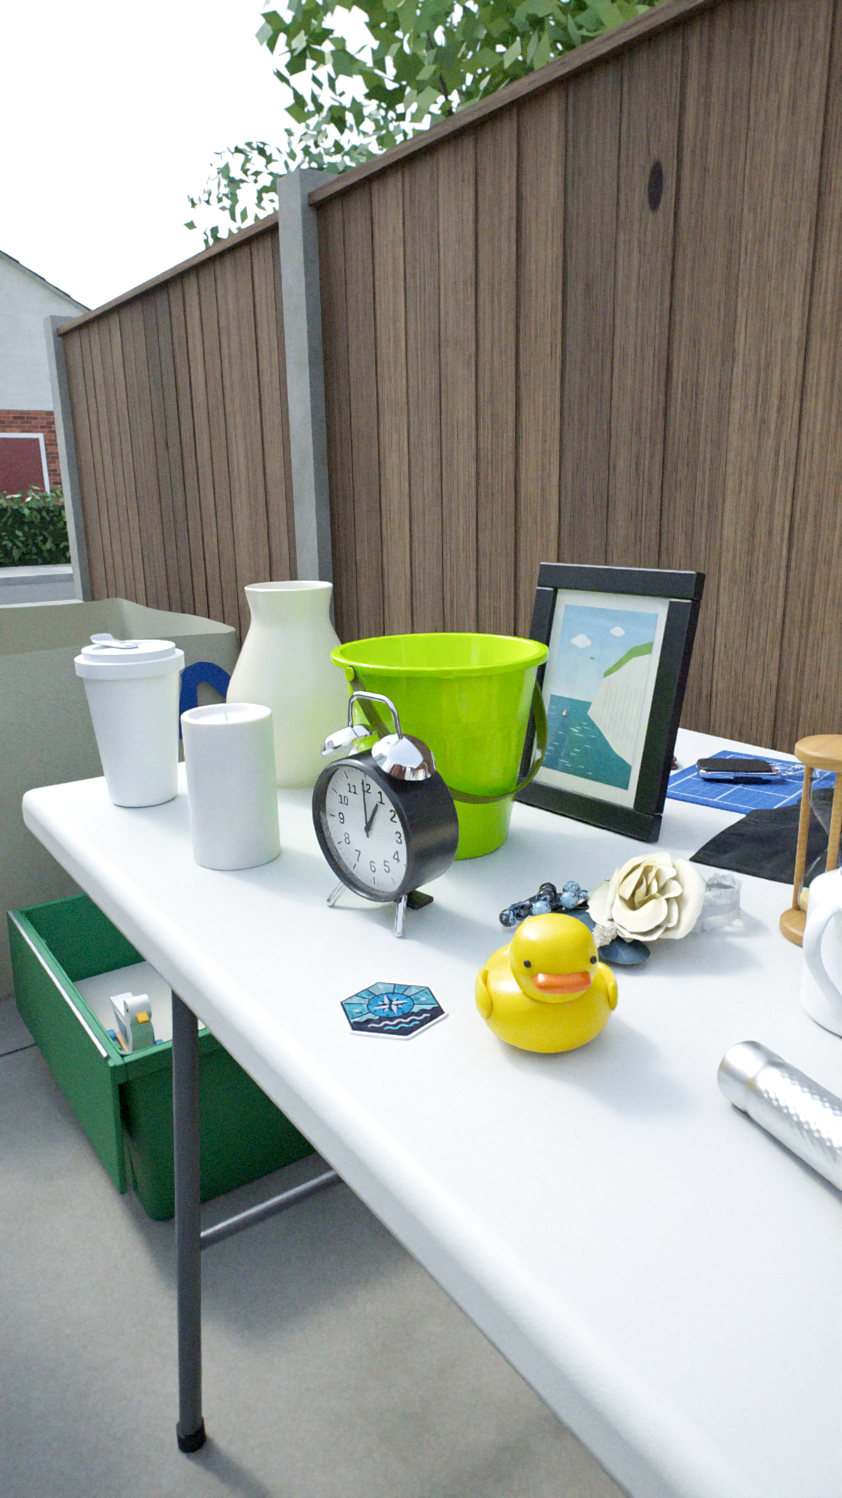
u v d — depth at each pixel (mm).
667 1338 321
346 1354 1163
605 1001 478
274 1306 1234
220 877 712
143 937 657
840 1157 369
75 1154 1526
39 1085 1706
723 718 1188
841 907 459
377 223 1602
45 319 3113
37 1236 1358
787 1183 391
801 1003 517
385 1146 420
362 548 1814
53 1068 1548
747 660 1144
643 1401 301
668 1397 300
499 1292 351
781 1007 521
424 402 1579
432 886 689
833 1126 379
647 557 1242
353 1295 1248
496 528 1481
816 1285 341
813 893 499
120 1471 1029
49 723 1904
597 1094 450
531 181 1299
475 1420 1078
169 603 2712
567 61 1193
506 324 1384
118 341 2685
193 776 714
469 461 1507
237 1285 1268
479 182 1384
